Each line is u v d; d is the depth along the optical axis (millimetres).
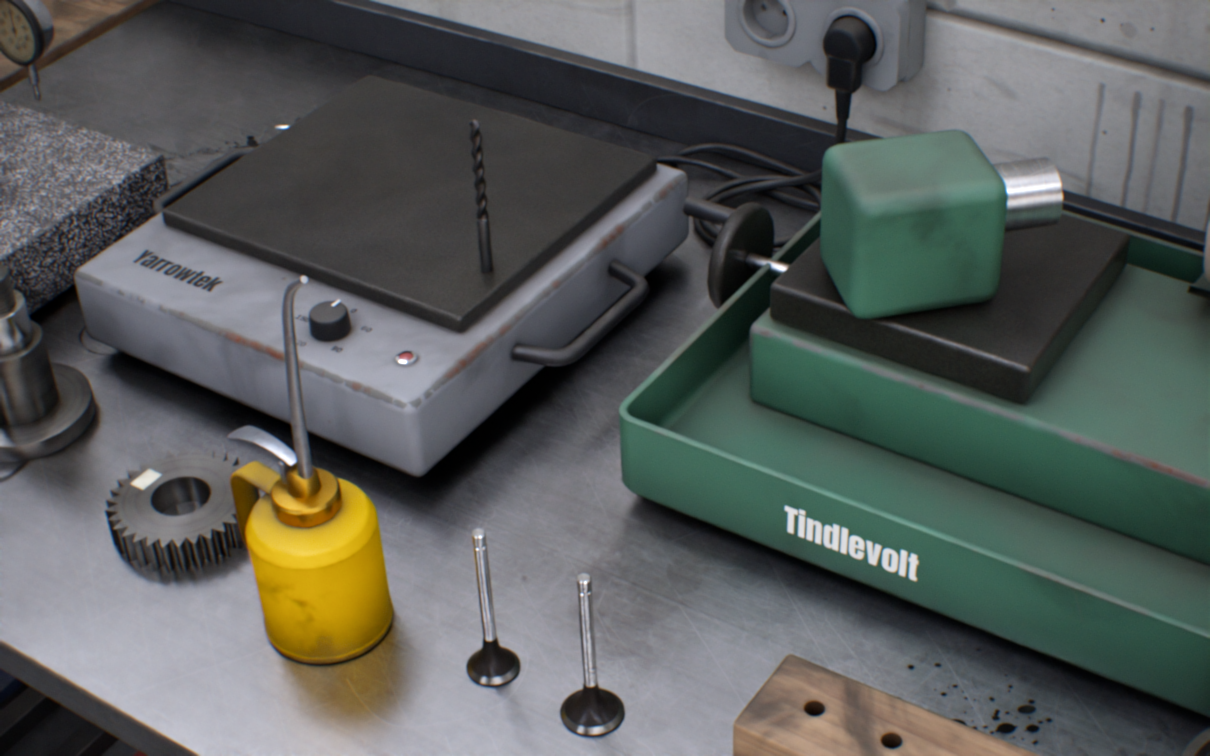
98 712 1078
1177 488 1062
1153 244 1293
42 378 1258
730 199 1493
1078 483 1103
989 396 1121
